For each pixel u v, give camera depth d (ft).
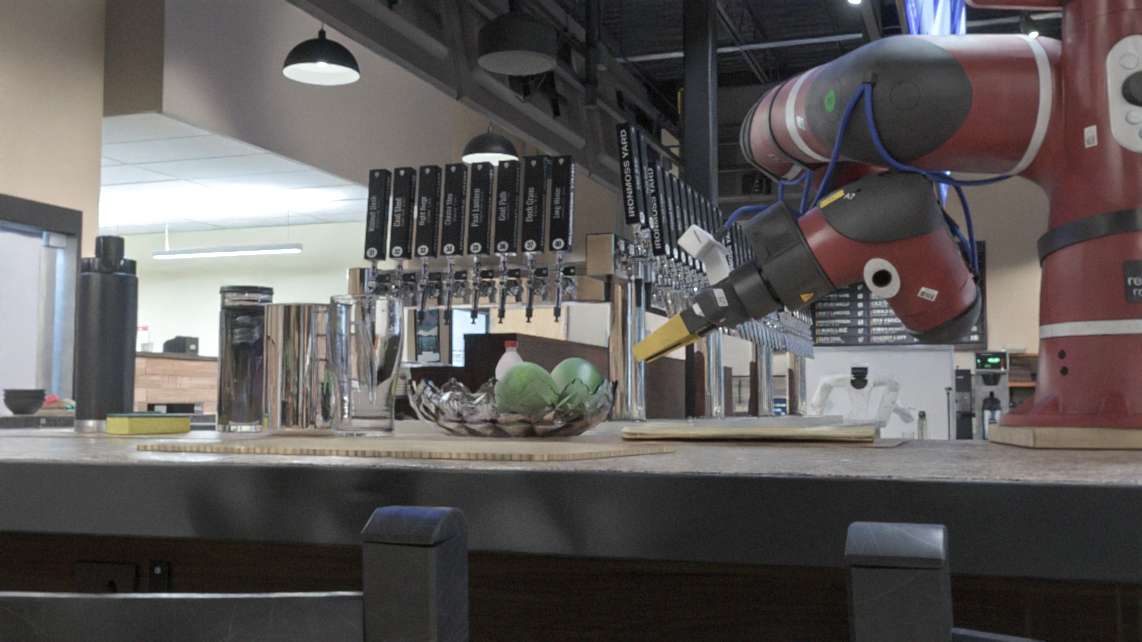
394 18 13.804
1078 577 1.847
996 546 1.889
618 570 3.115
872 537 1.210
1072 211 3.482
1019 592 2.784
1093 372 3.346
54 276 22.995
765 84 26.078
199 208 34.903
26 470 2.558
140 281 39.871
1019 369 38.928
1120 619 2.709
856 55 3.721
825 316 41.678
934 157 3.684
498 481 2.186
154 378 25.163
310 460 2.470
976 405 30.593
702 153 16.854
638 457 2.638
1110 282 3.345
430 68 14.844
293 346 4.306
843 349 30.573
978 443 3.752
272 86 27.107
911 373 30.037
